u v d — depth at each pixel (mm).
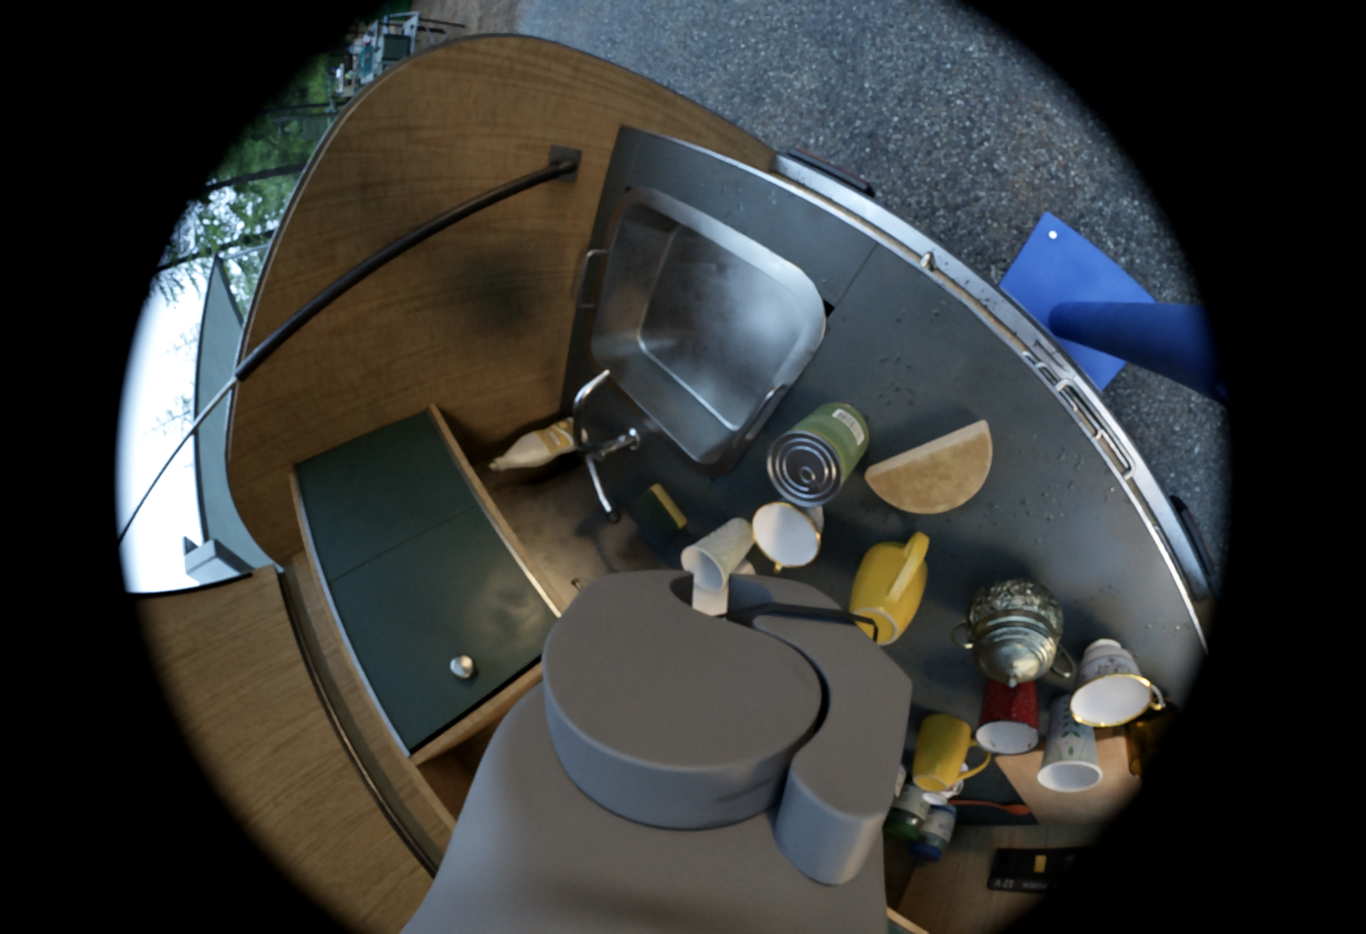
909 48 461
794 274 323
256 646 303
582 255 511
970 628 281
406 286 341
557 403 772
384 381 409
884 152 697
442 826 313
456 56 172
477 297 435
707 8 672
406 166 234
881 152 702
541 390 699
